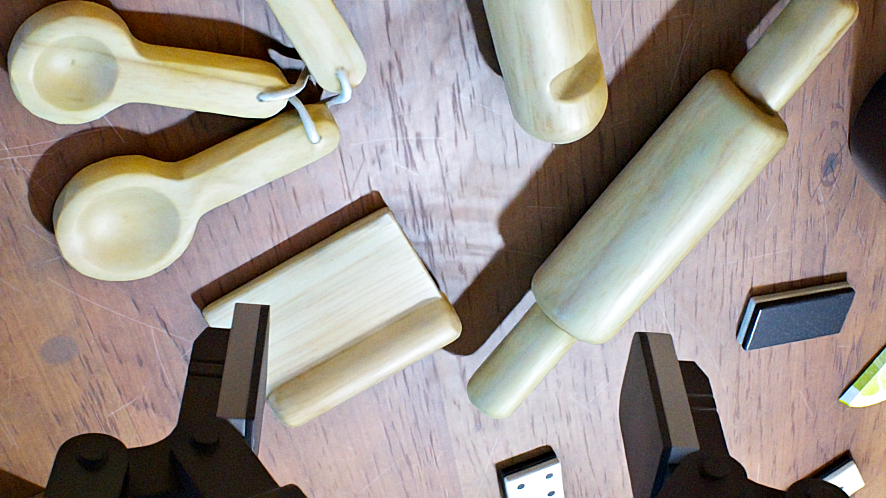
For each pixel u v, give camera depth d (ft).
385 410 1.736
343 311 1.553
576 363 1.802
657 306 1.785
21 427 1.550
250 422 0.801
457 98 1.462
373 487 1.826
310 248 1.514
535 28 1.308
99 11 1.228
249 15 1.313
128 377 1.556
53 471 0.740
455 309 1.663
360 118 1.436
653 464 0.837
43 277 1.427
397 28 1.380
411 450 1.803
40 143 1.323
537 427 1.861
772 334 1.863
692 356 1.877
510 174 1.555
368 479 1.812
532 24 1.305
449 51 1.419
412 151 1.487
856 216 1.809
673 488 0.782
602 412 1.888
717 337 1.869
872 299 1.939
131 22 1.274
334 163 1.462
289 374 1.579
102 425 1.590
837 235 1.820
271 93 1.320
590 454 1.941
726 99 1.472
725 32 1.527
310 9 1.283
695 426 0.856
